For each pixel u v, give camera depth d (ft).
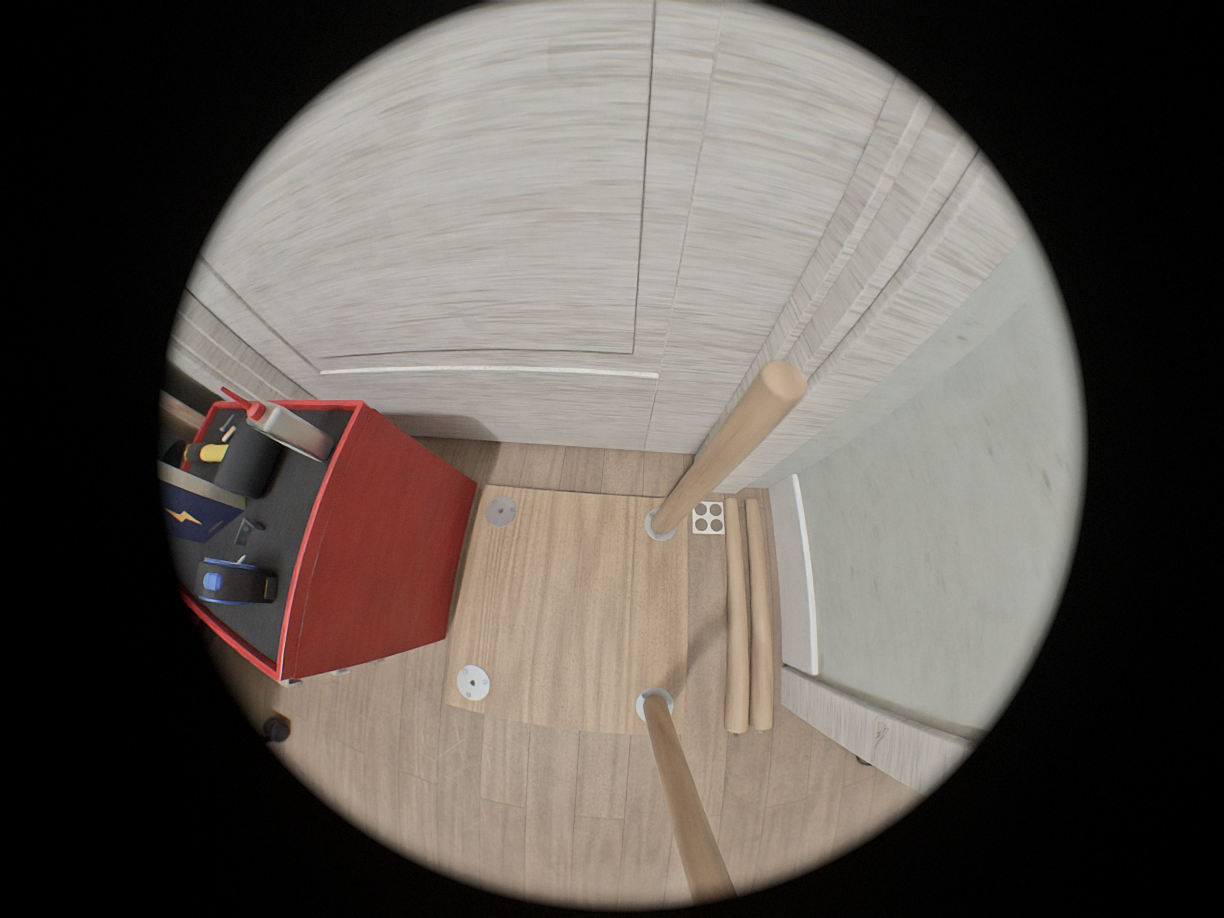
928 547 0.637
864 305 0.494
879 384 0.721
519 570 1.431
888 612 0.737
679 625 1.325
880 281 0.433
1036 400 0.334
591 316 0.867
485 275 0.727
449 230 0.590
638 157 0.452
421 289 0.755
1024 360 0.357
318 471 0.725
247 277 0.556
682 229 0.603
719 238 0.595
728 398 1.210
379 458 0.909
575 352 1.043
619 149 0.438
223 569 0.391
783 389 0.363
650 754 1.063
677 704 1.144
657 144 0.432
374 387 1.258
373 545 0.869
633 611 1.356
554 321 0.891
